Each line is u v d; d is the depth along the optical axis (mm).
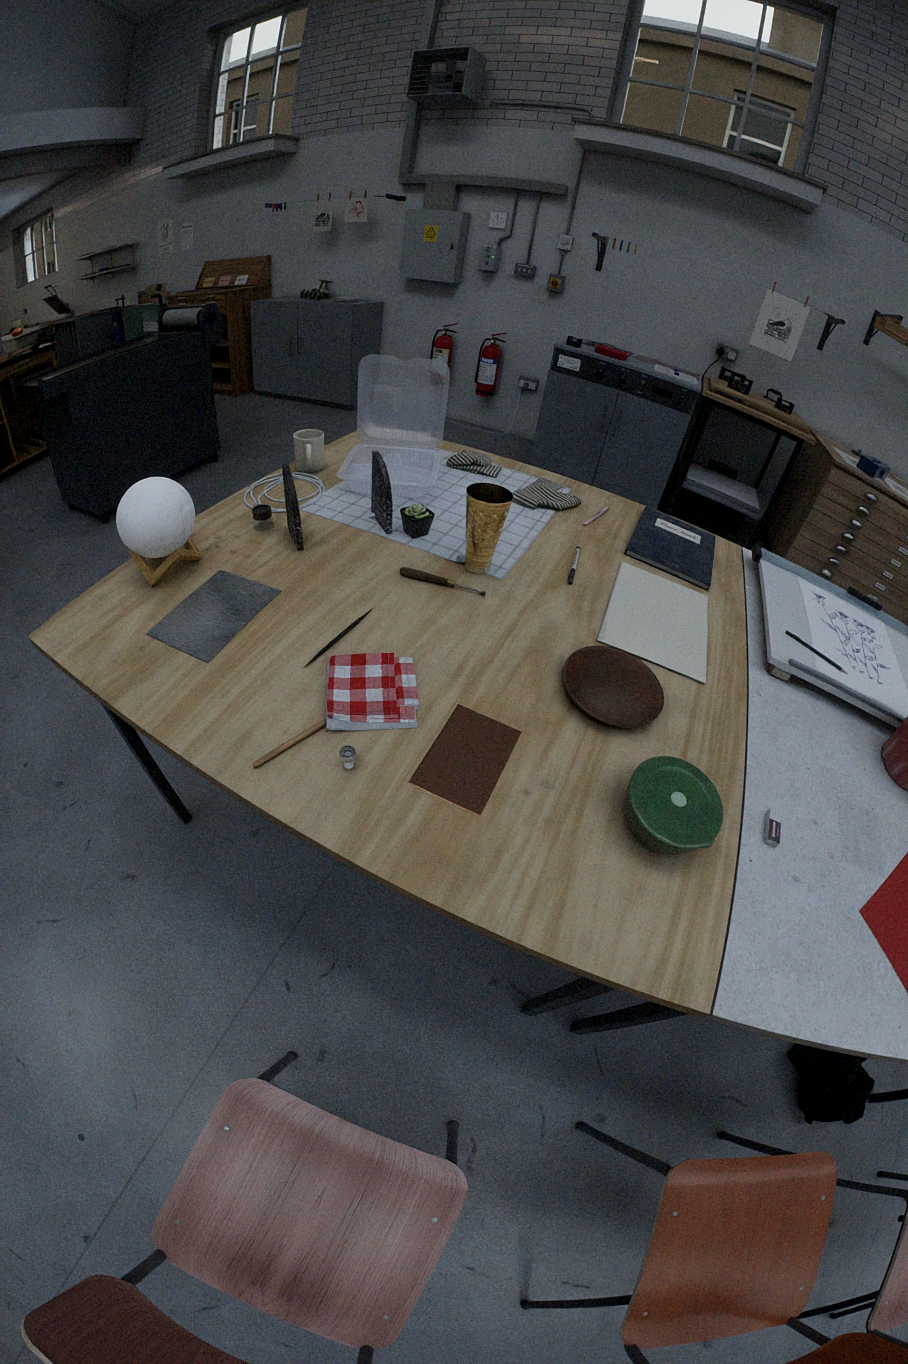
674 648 853
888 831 632
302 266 3132
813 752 732
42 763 1240
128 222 3076
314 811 560
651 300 2502
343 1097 840
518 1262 590
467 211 2473
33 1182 452
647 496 2739
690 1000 451
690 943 499
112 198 2854
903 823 645
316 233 2882
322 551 915
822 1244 332
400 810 578
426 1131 811
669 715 744
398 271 2961
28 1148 513
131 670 656
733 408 2204
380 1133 794
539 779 635
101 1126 637
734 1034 1002
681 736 718
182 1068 802
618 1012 806
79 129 1640
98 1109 664
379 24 1362
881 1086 836
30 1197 417
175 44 1379
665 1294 323
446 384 3408
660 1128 833
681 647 858
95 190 2777
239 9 1144
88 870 1066
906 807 670
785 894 549
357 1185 456
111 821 1179
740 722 756
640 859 571
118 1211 496
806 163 1412
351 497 1075
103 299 3903
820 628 931
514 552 995
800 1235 360
